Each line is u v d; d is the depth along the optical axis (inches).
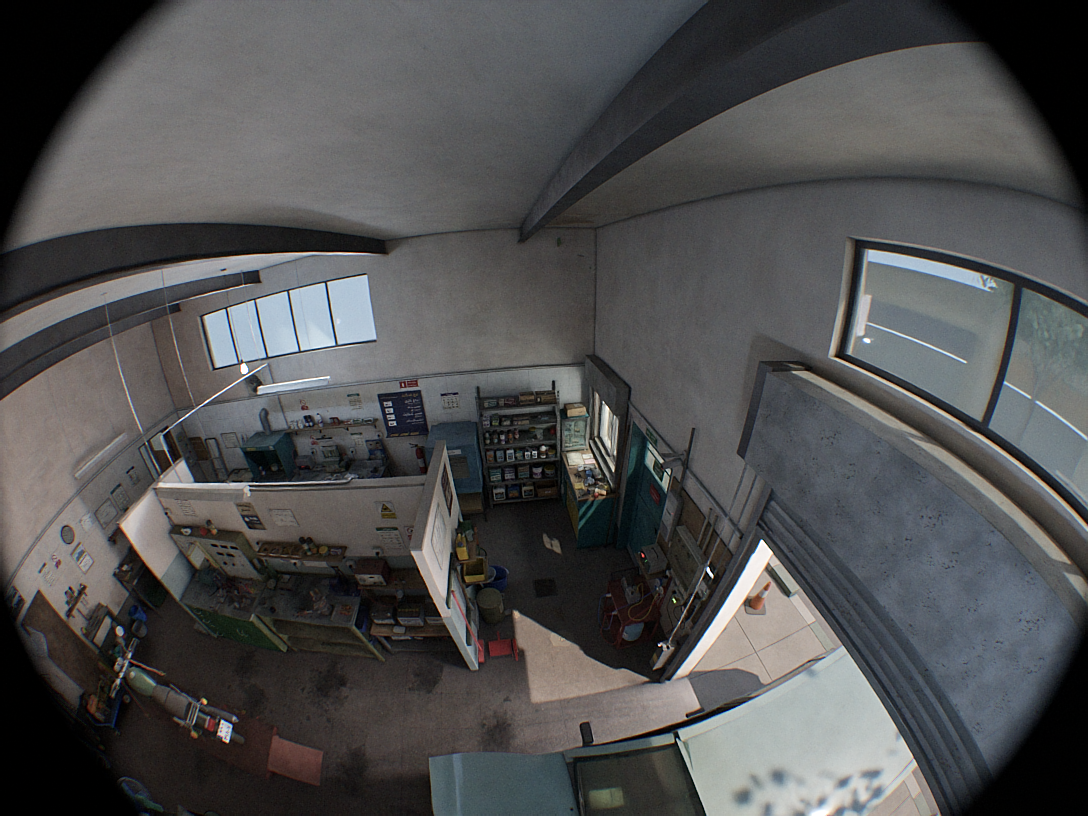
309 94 15.01
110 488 79.24
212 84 6.90
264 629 90.48
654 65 16.12
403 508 101.46
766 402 46.72
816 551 43.27
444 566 94.40
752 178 44.74
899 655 21.76
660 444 113.76
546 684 106.42
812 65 6.23
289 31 6.53
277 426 174.02
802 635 108.38
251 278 126.69
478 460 181.32
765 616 123.24
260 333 150.20
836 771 26.74
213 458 168.22
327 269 142.67
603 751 55.18
